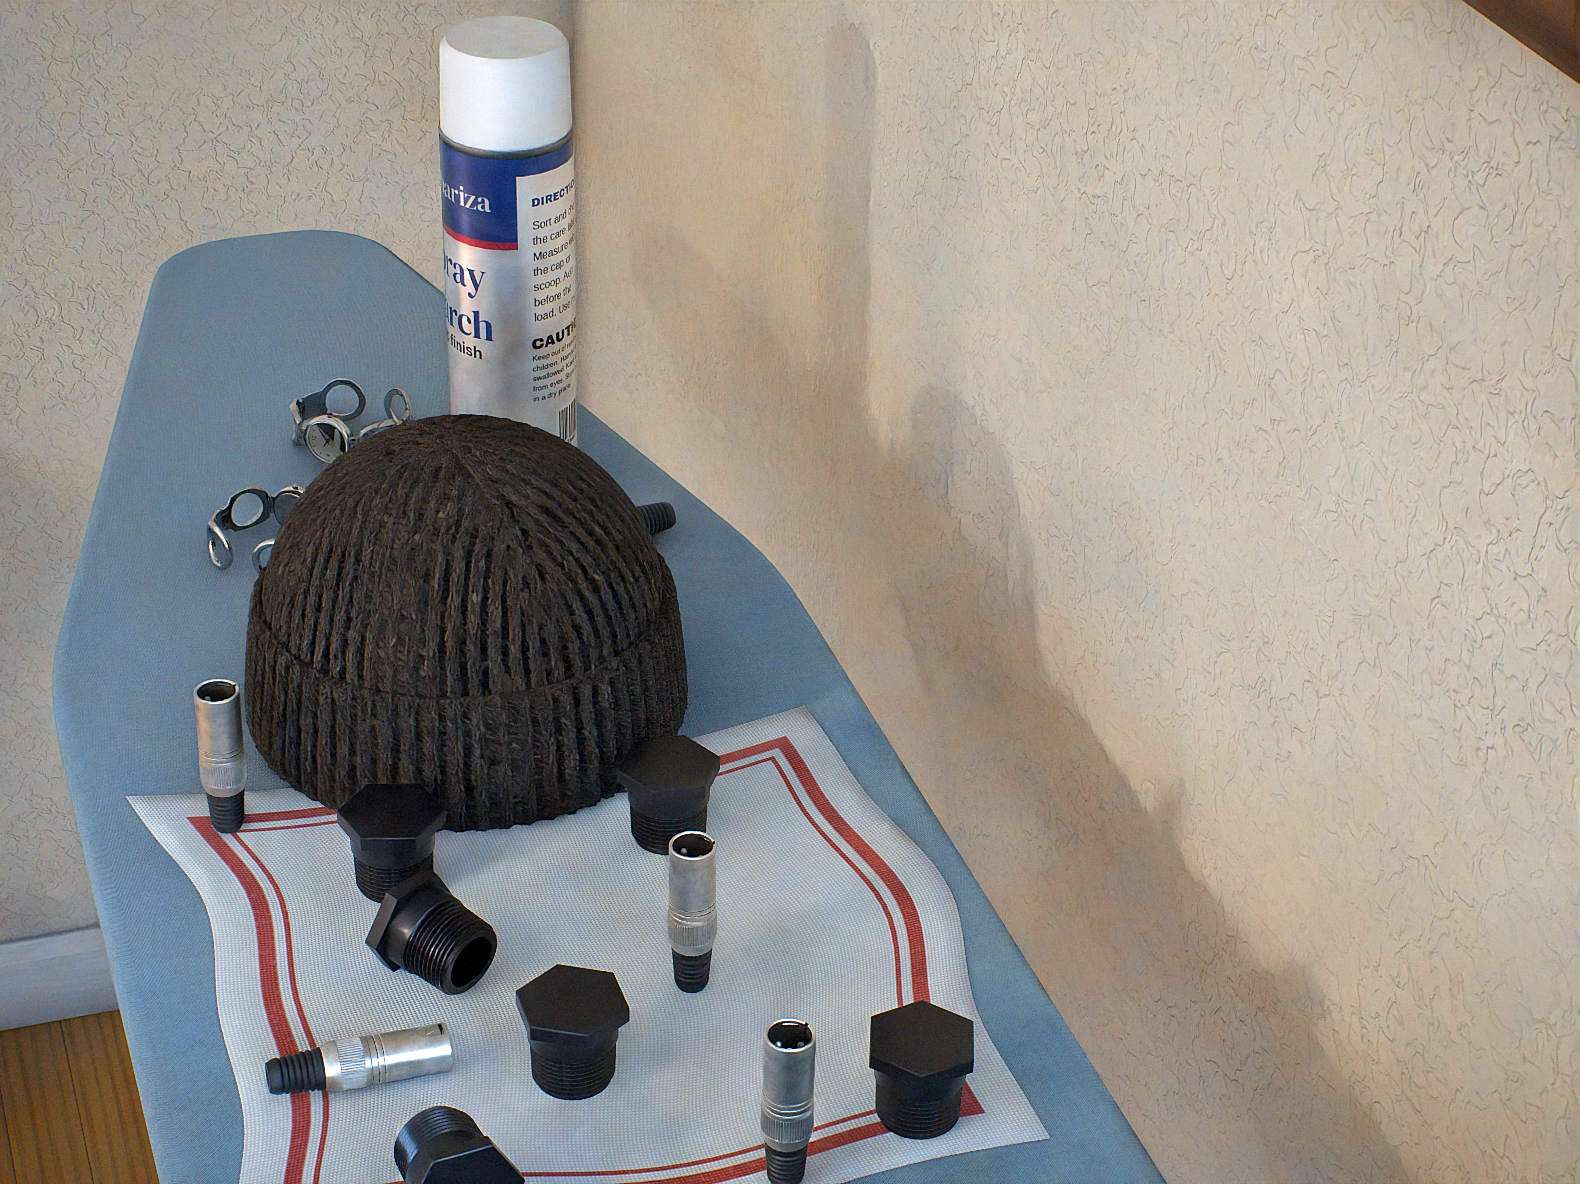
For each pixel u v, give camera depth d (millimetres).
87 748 1377
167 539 1532
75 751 1377
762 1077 1197
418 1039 1183
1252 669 1307
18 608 2373
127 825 1328
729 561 1527
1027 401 1510
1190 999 1425
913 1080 1145
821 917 1284
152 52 2181
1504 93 1046
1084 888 1534
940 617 1682
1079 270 1423
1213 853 1375
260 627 1346
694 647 1459
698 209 2023
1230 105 1247
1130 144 1347
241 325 1732
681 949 1224
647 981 1246
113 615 1471
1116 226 1375
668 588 1380
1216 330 1291
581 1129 1169
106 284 2260
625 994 1238
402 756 1308
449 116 1477
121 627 1462
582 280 2363
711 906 1217
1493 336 1076
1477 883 1146
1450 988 1179
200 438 1621
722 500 2072
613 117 2199
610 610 1326
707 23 1940
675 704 1376
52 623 2389
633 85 2134
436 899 1230
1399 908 1210
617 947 1264
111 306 2270
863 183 1697
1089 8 1368
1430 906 1184
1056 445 1482
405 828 1266
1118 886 1490
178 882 1295
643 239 2170
